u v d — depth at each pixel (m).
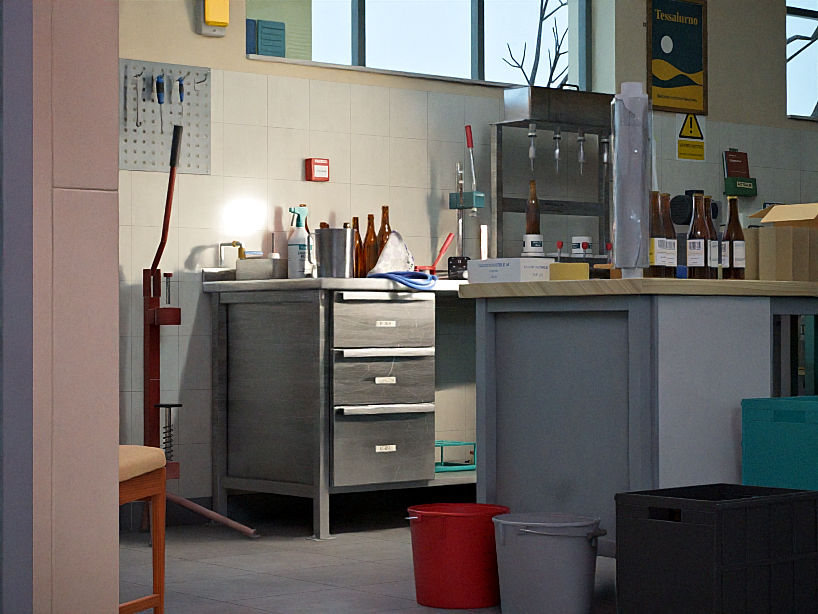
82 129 2.898
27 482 2.816
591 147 8.076
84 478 2.892
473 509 4.934
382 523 6.759
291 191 7.037
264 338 6.570
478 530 4.692
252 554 5.848
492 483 5.017
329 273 6.296
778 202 8.884
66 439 2.873
